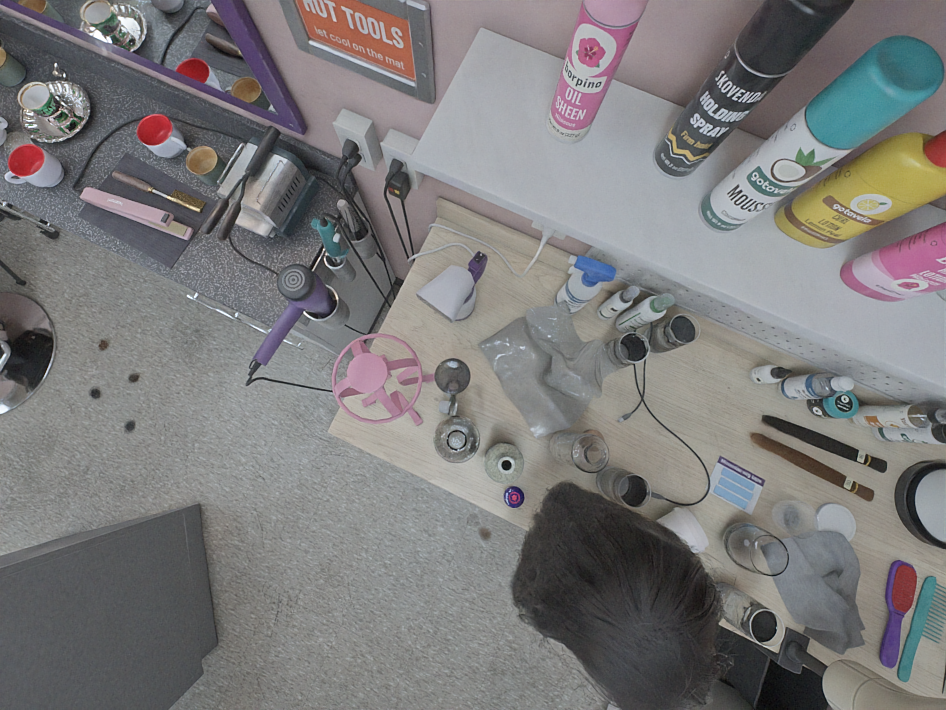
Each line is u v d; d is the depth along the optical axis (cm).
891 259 39.4
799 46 30.2
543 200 46.5
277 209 96.5
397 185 83.1
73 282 191.2
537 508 83.1
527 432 93.0
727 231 45.4
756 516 89.8
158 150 105.0
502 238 97.4
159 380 183.1
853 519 88.8
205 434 179.0
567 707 160.8
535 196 46.6
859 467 91.6
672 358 95.9
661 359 95.8
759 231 45.8
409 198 103.6
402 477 175.9
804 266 45.1
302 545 171.1
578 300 85.4
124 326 187.5
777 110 44.5
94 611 117.6
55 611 107.3
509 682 162.3
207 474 176.1
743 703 143.6
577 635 52.7
